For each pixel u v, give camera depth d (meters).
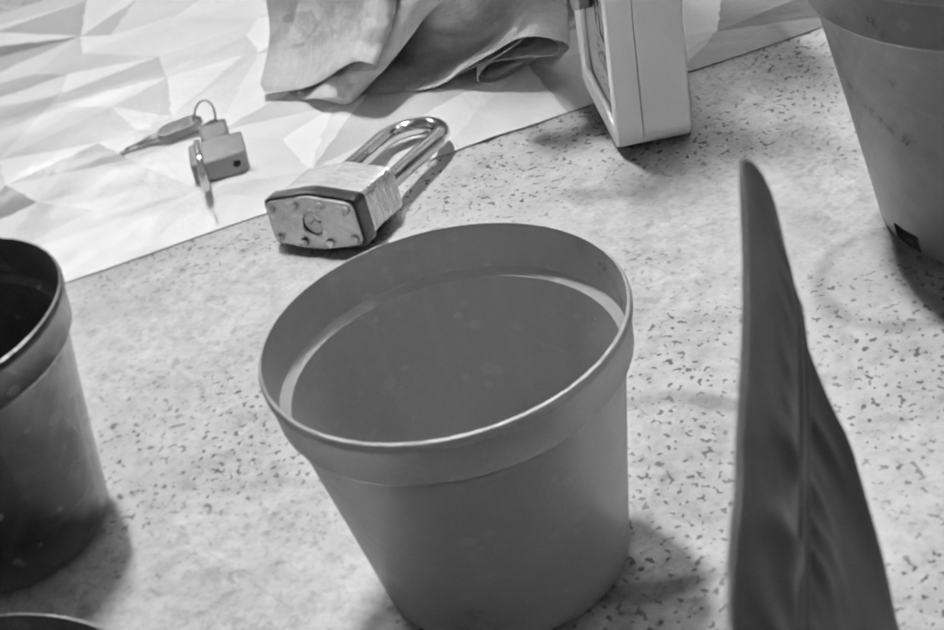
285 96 0.877
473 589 0.458
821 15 0.586
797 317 0.288
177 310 0.693
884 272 0.620
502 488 0.435
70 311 0.540
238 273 0.713
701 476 0.532
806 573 0.234
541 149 0.767
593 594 0.480
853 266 0.628
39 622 0.378
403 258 0.520
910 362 0.565
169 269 0.728
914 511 0.495
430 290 0.523
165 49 0.976
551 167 0.749
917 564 0.473
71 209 0.801
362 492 0.442
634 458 0.548
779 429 0.233
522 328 0.525
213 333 0.671
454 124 0.806
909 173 0.597
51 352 0.515
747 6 0.869
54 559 0.536
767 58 0.809
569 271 0.509
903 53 0.558
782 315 0.265
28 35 1.052
